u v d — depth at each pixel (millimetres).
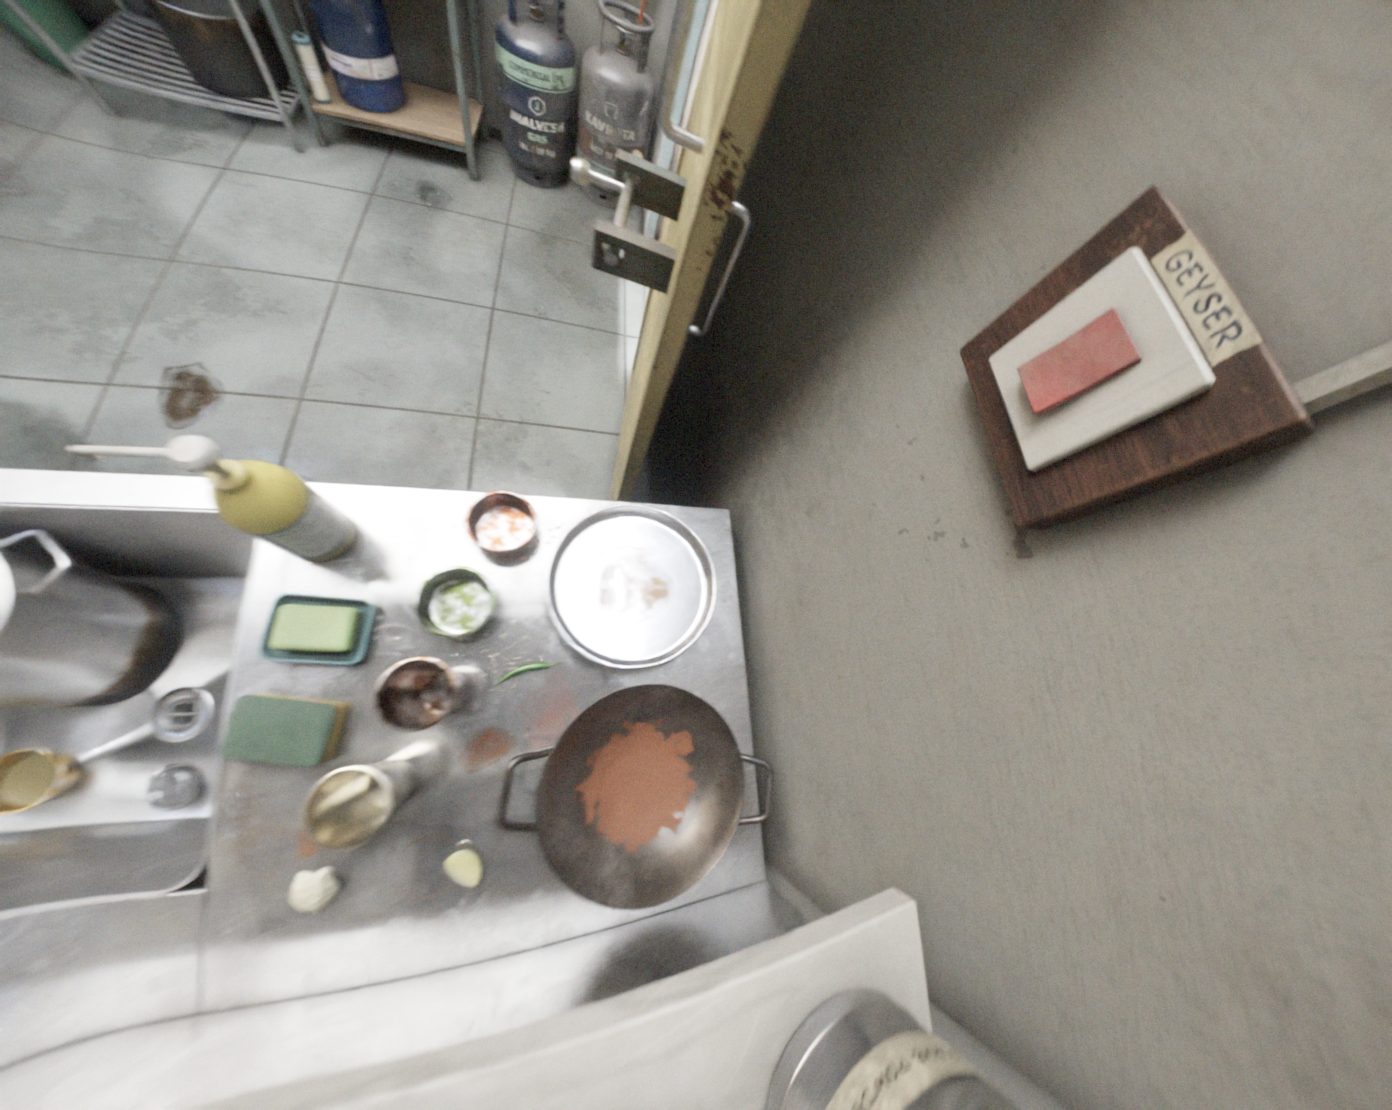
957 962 291
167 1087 223
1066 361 200
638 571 559
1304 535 142
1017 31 241
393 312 1379
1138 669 201
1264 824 148
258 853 343
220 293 1159
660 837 474
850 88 425
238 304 1174
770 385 621
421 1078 127
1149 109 180
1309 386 131
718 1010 169
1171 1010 167
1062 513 217
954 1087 131
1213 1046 149
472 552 505
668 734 519
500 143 1816
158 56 1145
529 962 385
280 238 1284
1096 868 211
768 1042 171
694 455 1012
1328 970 122
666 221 982
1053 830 236
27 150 1018
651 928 436
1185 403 163
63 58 1013
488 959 390
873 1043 156
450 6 1131
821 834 473
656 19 1464
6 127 1013
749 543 689
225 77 1155
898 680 368
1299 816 138
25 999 251
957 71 292
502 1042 145
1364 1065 113
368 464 1213
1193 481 180
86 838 402
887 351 384
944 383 323
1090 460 201
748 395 701
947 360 319
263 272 1232
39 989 254
